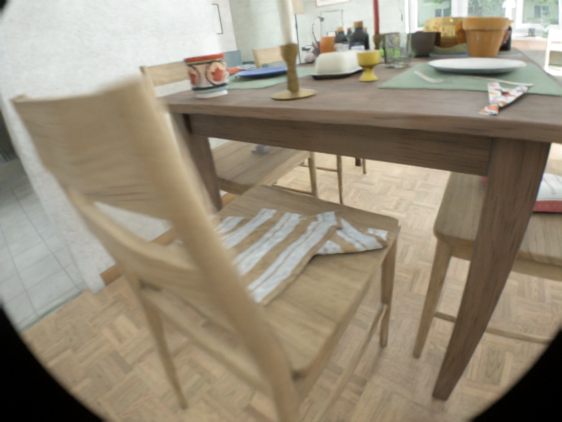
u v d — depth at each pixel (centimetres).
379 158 45.9
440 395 59.2
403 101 39.6
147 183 15.0
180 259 22.5
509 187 35.0
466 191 66.8
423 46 93.7
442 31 93.2
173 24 121.3
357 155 48.0
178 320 44.7
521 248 46.8
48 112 18.4
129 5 103.9
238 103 52.6
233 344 83.3
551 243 46.1
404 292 94.0
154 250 23.9
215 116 65.9
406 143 42.3
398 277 100.5
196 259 17.9
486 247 40.0
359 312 89.3
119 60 104.9
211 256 18.1
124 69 107.2
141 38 110.6
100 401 65.3
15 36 74.4
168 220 16.3
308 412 63.0
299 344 37.1
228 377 73.5
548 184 56.7
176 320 44.9
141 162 14.2
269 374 27.2
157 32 115.8
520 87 36.4
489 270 41.0
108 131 15.5
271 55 156.5
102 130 15.7
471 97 38.0
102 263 109.4
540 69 55.6
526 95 36.5
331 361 75.2
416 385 65.1
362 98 44.3
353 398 64.9
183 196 15.8
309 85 63.4
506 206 36.1
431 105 36.0
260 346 24.3
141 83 13.0
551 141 25.9
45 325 90.7
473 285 43.6
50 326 90.5
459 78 51.3
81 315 96.2
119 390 69.6
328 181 175.9
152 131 13.7
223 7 516.4
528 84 40.3
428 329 66.2
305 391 34.9
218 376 73.9
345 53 68.2
